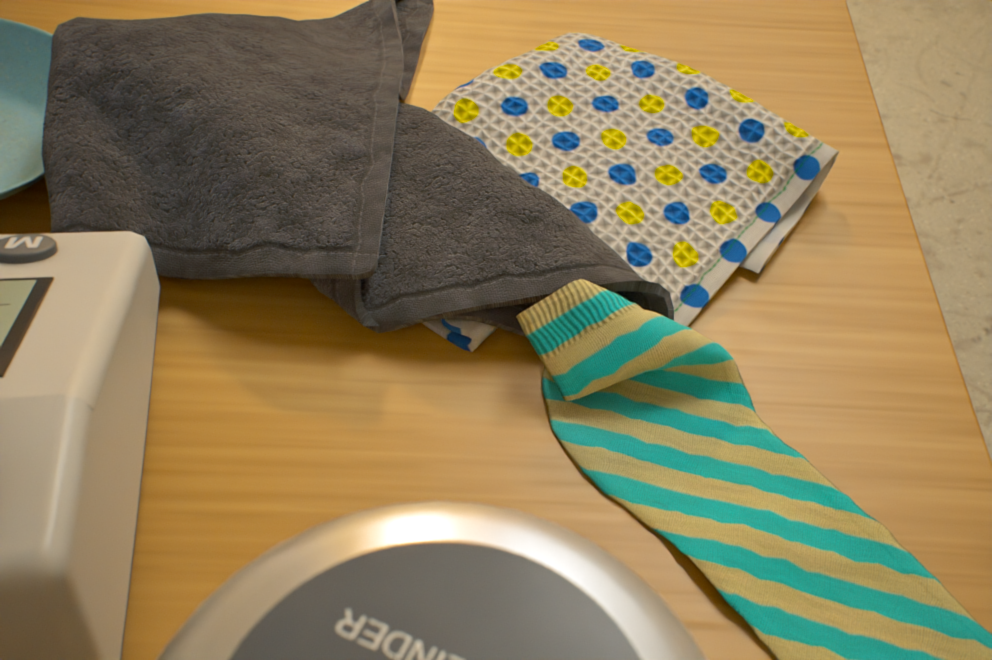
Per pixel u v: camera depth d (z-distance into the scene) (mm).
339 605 171
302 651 166
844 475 395
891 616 358
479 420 399
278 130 430
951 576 372
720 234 454
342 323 424
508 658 167
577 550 182
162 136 427
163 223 421
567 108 477
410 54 528
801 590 361
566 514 376
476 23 556
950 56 1891
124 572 324
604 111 478
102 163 420
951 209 1644
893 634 354
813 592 361
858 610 359
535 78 482
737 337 433
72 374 300
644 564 366
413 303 410
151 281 389
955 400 421
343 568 175
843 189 494
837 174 500
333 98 449
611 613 173
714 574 360
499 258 414
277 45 473
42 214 449
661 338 395
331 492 375
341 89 454
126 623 341
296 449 385
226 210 416
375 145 435
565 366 396
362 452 386
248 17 485
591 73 490
